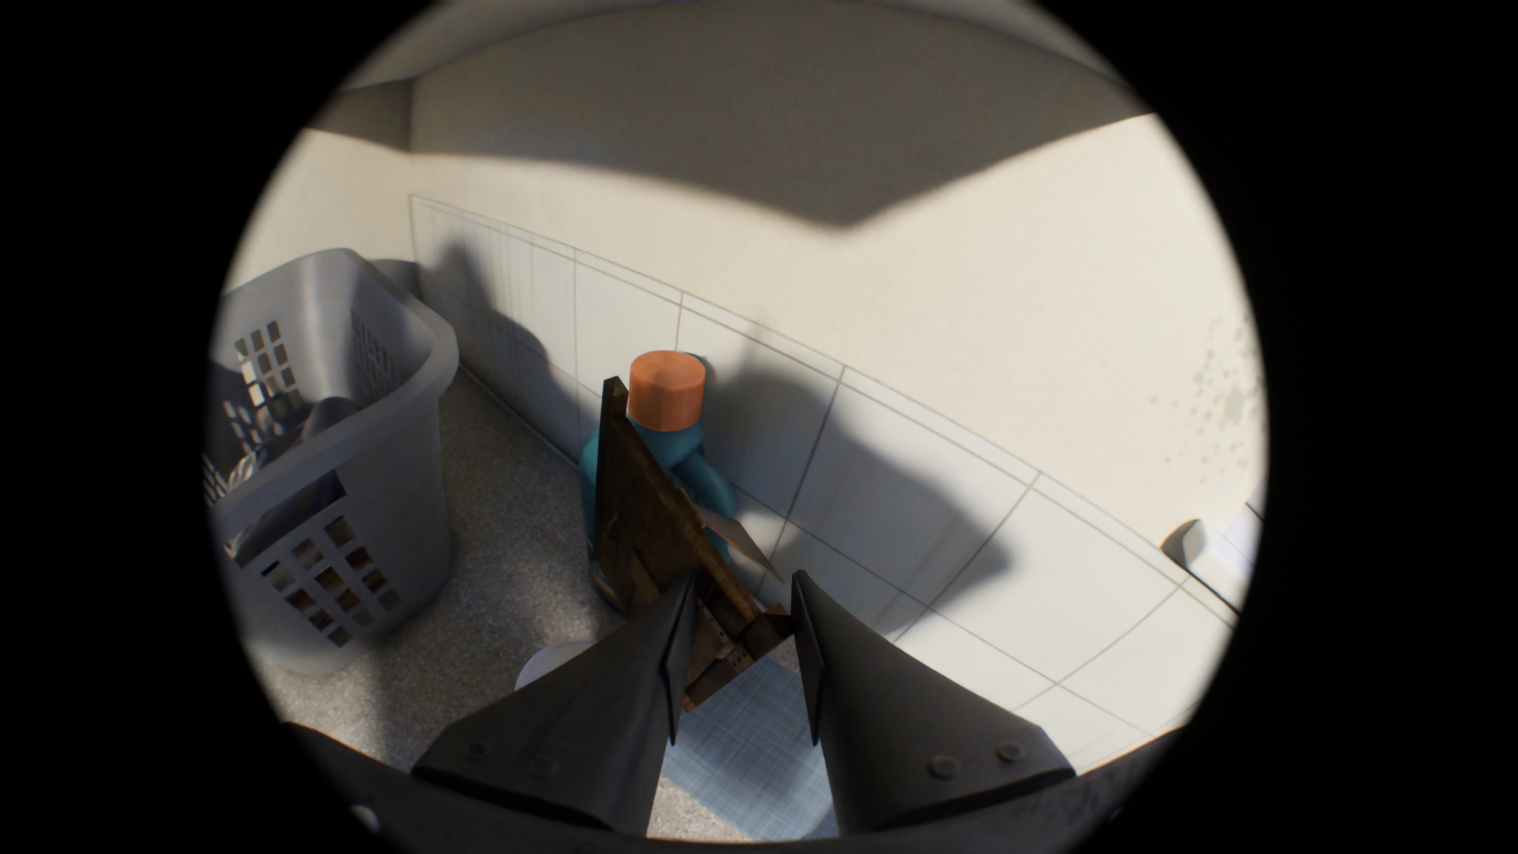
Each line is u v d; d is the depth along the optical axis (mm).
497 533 478
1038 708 308
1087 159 151
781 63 219
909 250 238
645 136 304
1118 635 236
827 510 362
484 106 399
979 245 212
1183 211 126
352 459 229
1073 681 275
